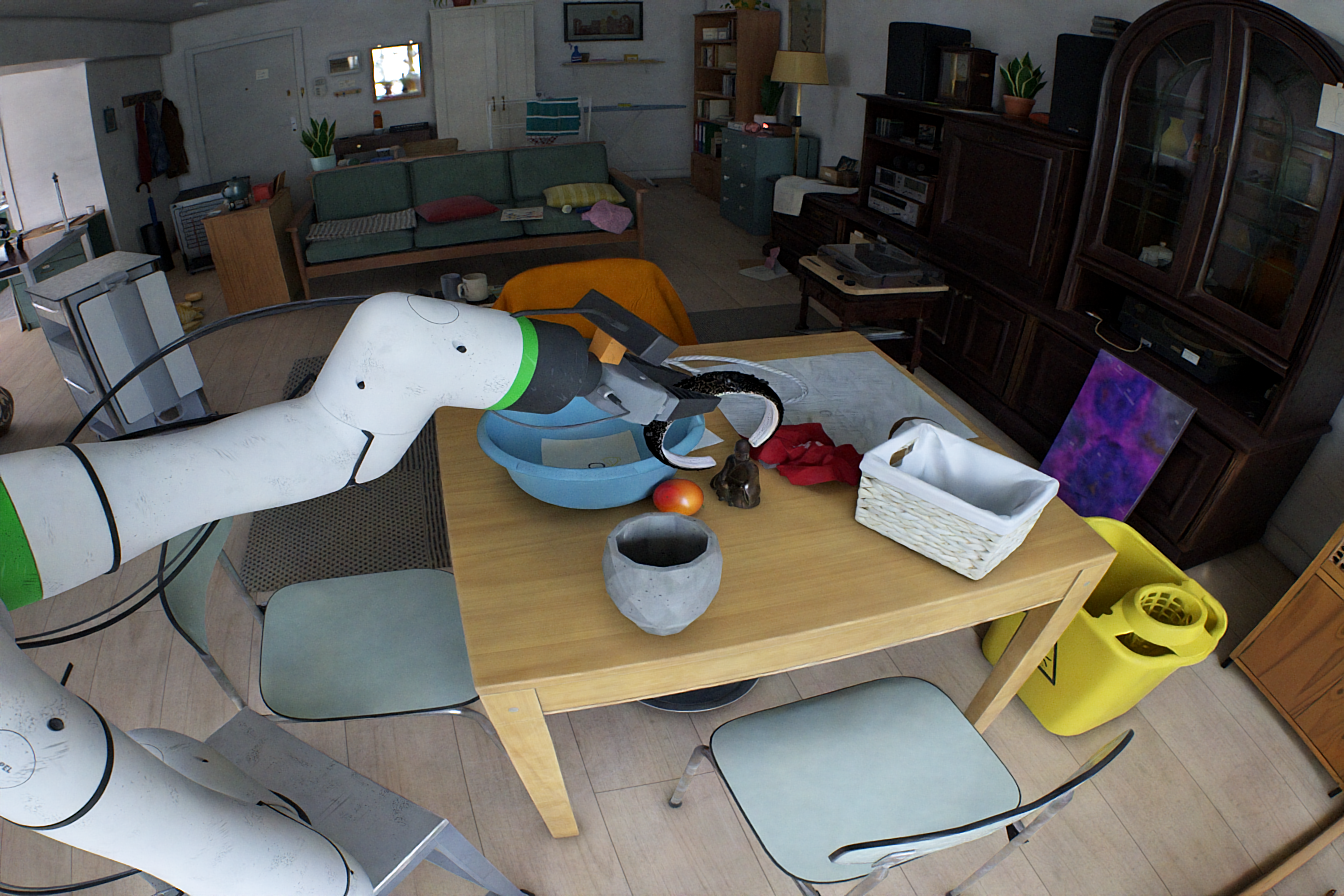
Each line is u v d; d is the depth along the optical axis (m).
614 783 1.410
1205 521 1.771
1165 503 1.911
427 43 4.972
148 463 0.447
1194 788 1.254
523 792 1.381
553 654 0.874
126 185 4.089
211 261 4.533
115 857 0.273
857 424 1.334
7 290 4.836
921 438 1.076
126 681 1.538
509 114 5.157
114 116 3.662
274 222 3.340
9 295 4.678
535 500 1.142
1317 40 0.942
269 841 0.392
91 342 1.950
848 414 1.365
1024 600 1.034
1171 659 1.162
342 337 0.556
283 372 3.049
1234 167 1.420
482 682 0.832
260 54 4.585
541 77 5.463
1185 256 1.698
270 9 4.306
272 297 3.566
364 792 0.751
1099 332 2.140
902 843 0.591
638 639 0.898
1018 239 2.358
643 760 1.465
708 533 0.836
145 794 0.288
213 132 4.949
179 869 0.311
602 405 0.689
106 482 0.409
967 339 2.716
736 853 1.251
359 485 0.609
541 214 3.766
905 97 2.844
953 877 1.158
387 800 0.744
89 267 2.136
